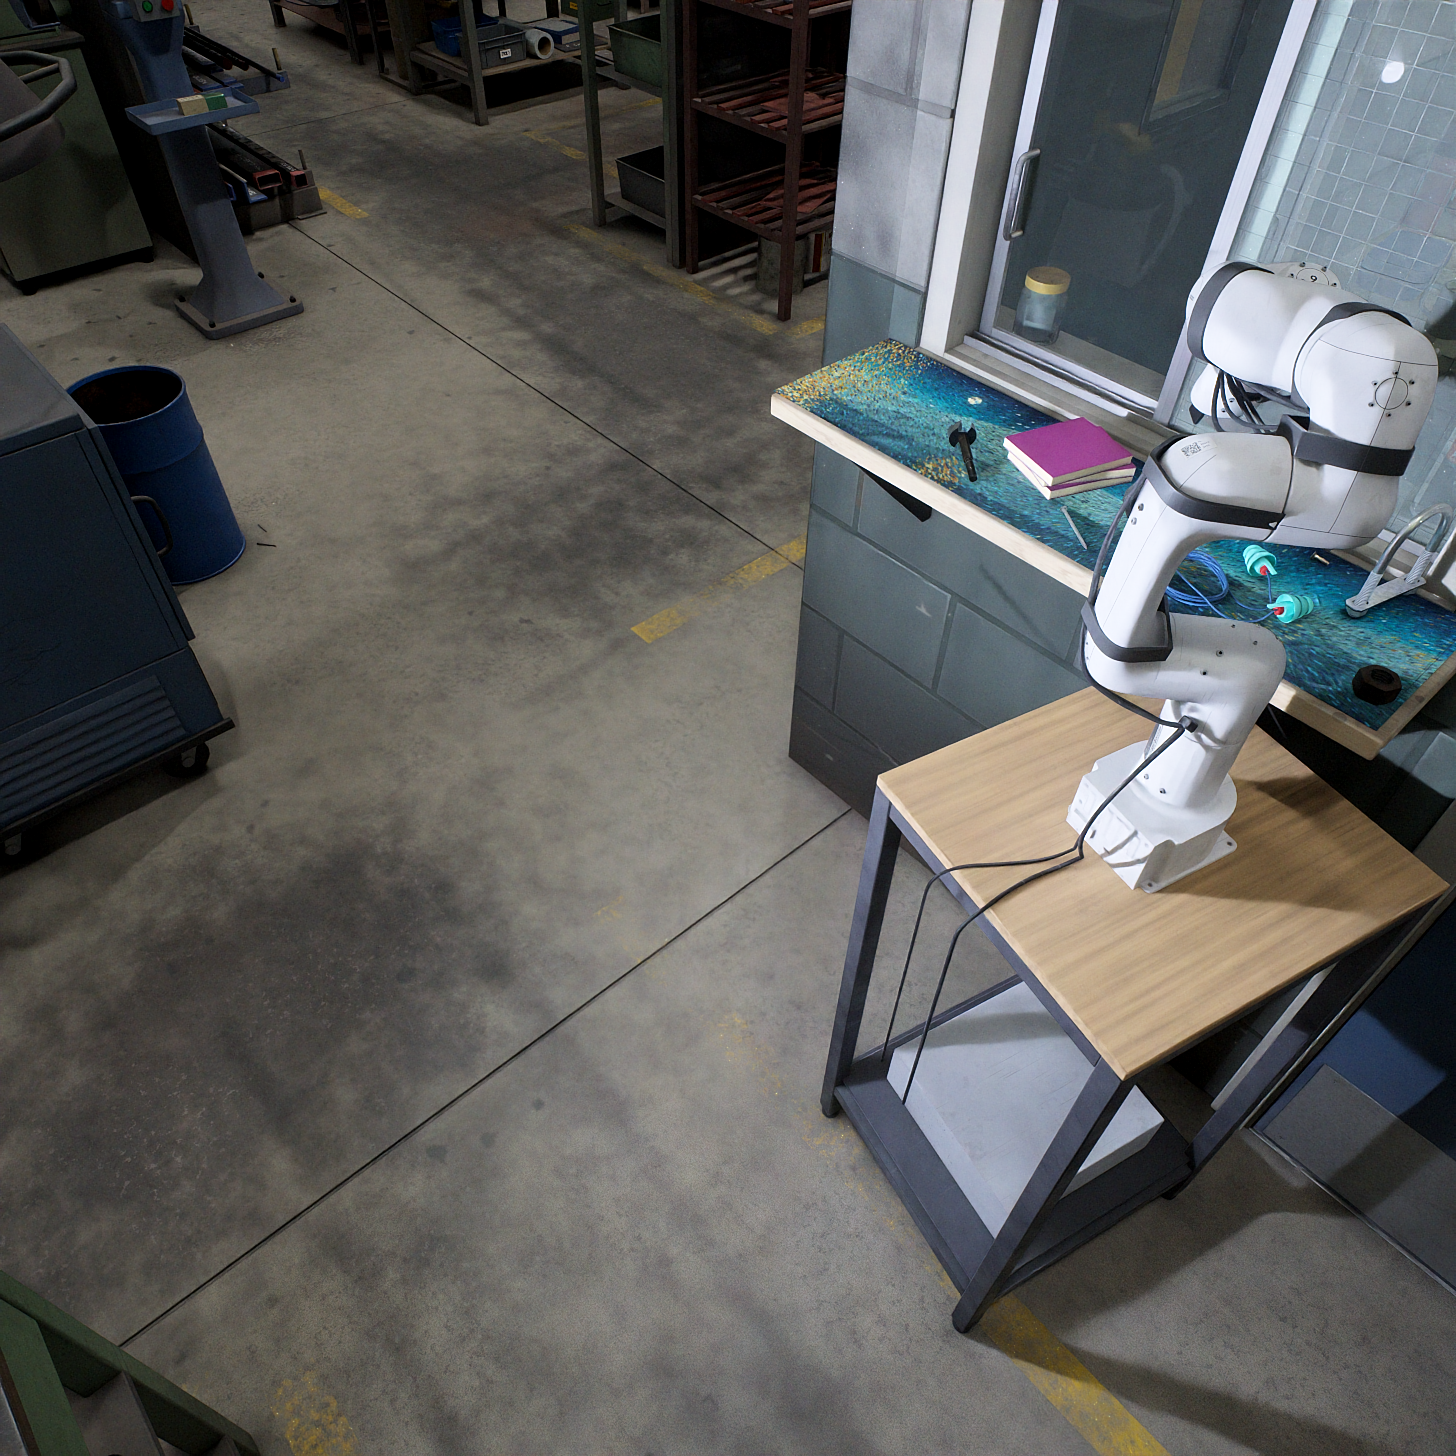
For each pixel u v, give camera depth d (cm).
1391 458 76.2
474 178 477.8
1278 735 140.4
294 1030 193.3
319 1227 170.0
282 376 354.9
